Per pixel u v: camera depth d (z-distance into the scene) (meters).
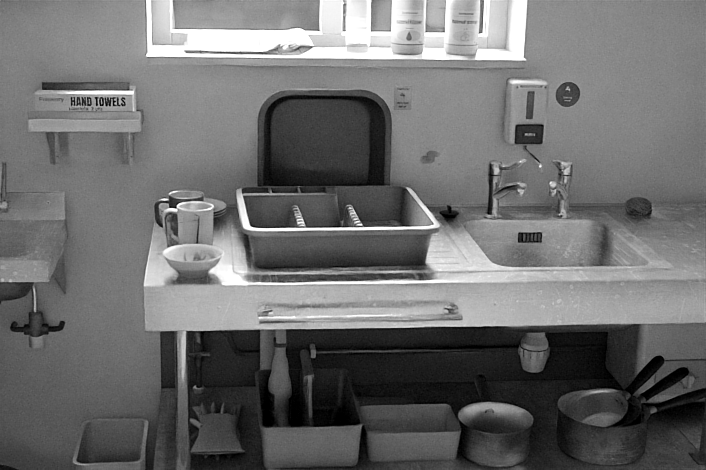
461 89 3.016
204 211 2.618
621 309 2.535
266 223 2.793
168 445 2.815
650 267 2.597
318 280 2.462
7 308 3.040
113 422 3.074
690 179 3.153
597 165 3.113
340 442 2.701
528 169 3.095
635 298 2.532
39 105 2.773
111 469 2.845
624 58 3.042
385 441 2.866
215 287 2.420
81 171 2.965
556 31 3.003
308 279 2.467
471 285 2.481
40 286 3.034
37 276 2.655
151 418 3.167
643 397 2.865
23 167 2.946
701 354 2.997
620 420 2.765
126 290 3.063
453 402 3.100
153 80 2.923
